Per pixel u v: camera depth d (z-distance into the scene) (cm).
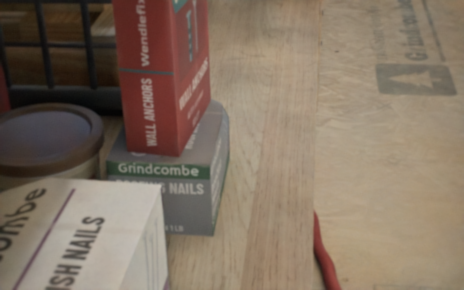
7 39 71.7
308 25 88.1
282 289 47.7
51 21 70.4
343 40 133.4
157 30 46.2
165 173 50.4
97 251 26.6
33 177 48.9
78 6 72.0
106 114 69.0
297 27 87.6
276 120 67.6
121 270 25.7
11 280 25.4
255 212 55.2
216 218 54.5
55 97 67.1
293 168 60.4
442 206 87.9
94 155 51.2
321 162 97.3
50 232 27.7
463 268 78.0
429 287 75.7
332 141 102.0
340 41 133.1
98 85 69.8
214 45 83.3
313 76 75.6
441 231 83.7
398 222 85.3
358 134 103.6
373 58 126.2
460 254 80.1
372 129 104.7
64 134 52.4
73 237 27.4
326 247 81.8
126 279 25.9
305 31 86.4
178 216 52.1
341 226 85.1
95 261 26.1
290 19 89.9
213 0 96.6
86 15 63.0
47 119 54.4
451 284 75.9
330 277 75.3
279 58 79.8
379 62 124.7
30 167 48.5
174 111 48.9
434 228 84.4
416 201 88.9
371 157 98.2
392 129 104.6
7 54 69.2
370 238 82.8
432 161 96.9
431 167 95.4
